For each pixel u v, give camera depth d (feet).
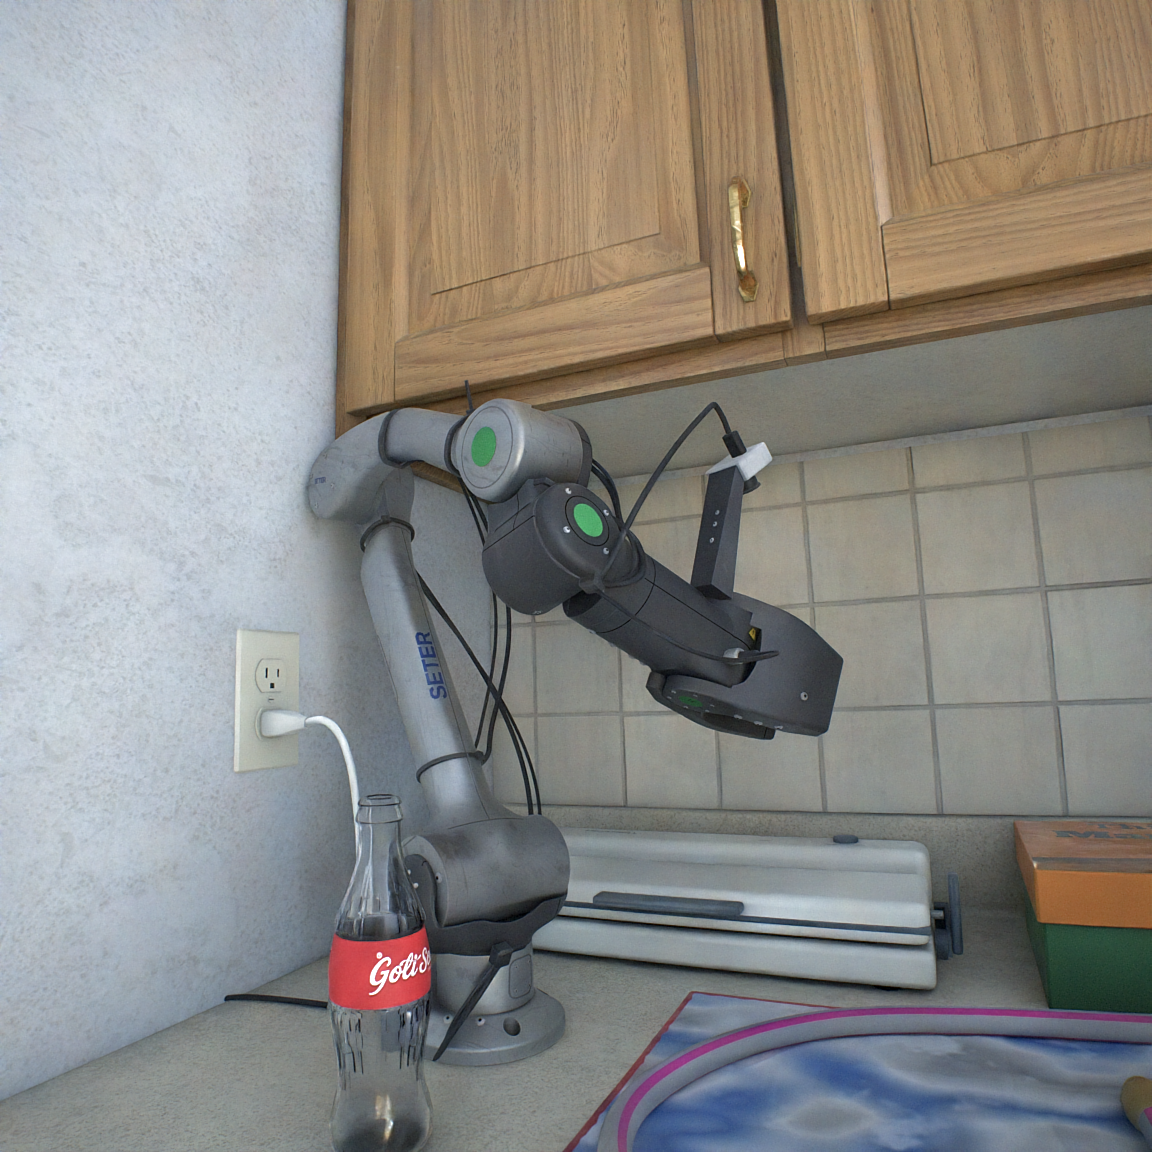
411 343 2.293
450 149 2.327
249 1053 1.606
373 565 2.074
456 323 2.253
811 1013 1.596
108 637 1.713
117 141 1.819
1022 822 2.242
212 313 2.056
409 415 2.024
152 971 1.730
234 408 2.104
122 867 1.691
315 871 2.233
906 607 2.621
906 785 2.558
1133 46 1.606
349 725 2.425
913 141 1.788
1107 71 1.623
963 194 1.740
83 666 1.653
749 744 2.780
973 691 2.510
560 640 3.123
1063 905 1.668
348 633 2.458
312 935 2.197
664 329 1.972
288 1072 1.521
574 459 1.713
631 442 2.670
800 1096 1.370
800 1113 1.314
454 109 2.340
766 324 1.871
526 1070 1.515
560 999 1.869
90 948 1.604
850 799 2.623
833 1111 1.315
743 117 1.949
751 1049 1.510
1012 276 1.659
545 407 2.198
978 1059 1.466
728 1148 1.221
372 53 2.501
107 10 1.808
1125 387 2.255
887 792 2.579
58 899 1.554
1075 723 2.382
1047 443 2.501
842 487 2.750
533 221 2.176
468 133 2.307
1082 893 1.655
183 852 1.839
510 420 1.626
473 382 2.188
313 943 2.197
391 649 1.965
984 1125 1.241
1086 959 1.646
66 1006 1.543
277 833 2.115
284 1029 1.725
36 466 1.593
